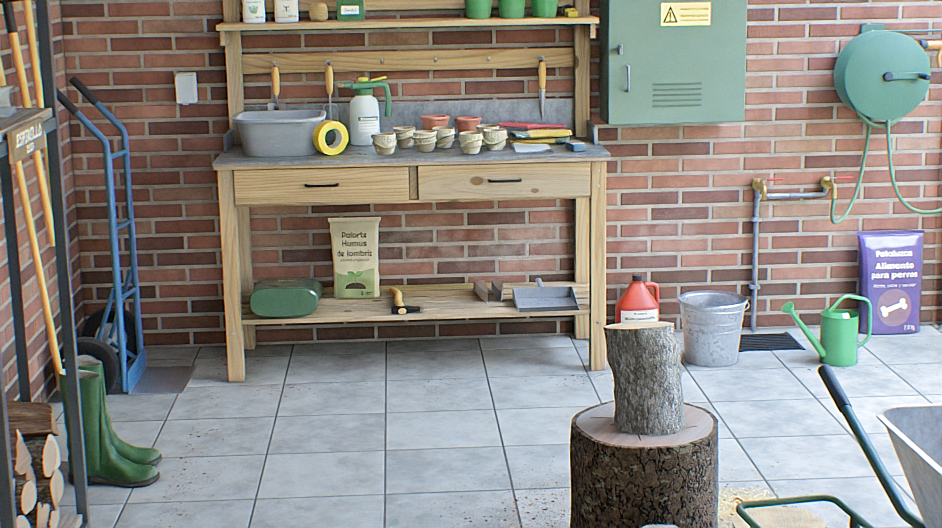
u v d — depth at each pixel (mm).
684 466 3673
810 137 6102
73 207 5953
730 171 6114
